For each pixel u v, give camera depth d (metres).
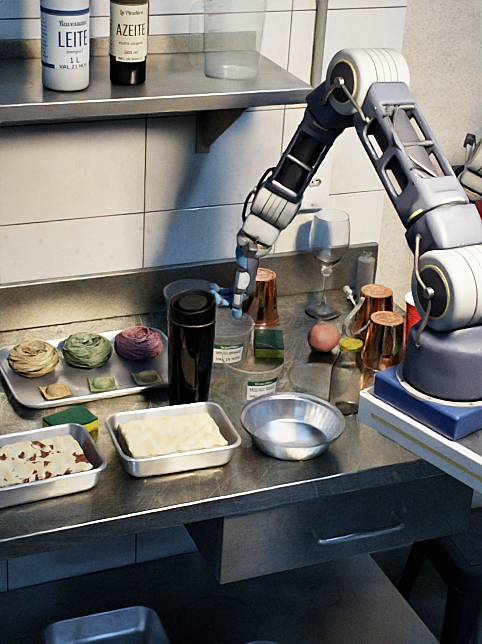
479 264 1.693
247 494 2.026
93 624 2.623
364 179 2.694
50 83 2.097
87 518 1.935
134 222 2.519
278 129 2.557
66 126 2.374
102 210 2.480
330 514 2.129
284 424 2.222
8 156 2.355
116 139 2.426
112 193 2.472
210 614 2.729
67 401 2.224
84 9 2.057
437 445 1.734
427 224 1.723
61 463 1.992
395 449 2.172
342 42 2.528
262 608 2.758
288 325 2.587
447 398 1.742
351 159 2.658
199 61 2.337
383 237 2.791
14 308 2.473
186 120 2.467
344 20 2.508
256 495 2.035
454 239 1.712
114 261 2.540
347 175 2.672
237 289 2.173
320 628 2.710
